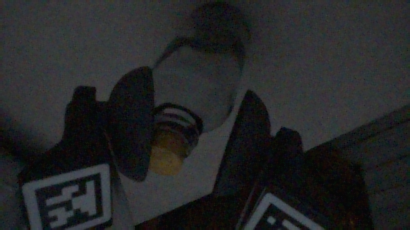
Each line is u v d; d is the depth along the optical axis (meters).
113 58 0.196
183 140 0.094
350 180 0.910
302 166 0.078
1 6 0.189
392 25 0.137
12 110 0.273
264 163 0.093
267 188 0.069
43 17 0.187
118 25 0.177
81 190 0.062
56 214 0.061
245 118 0.082
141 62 0.193
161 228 0.948
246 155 0.082
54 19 0.186
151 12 0.165
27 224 0.057
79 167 0.060
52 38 0.197
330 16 0.142
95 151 0.062
